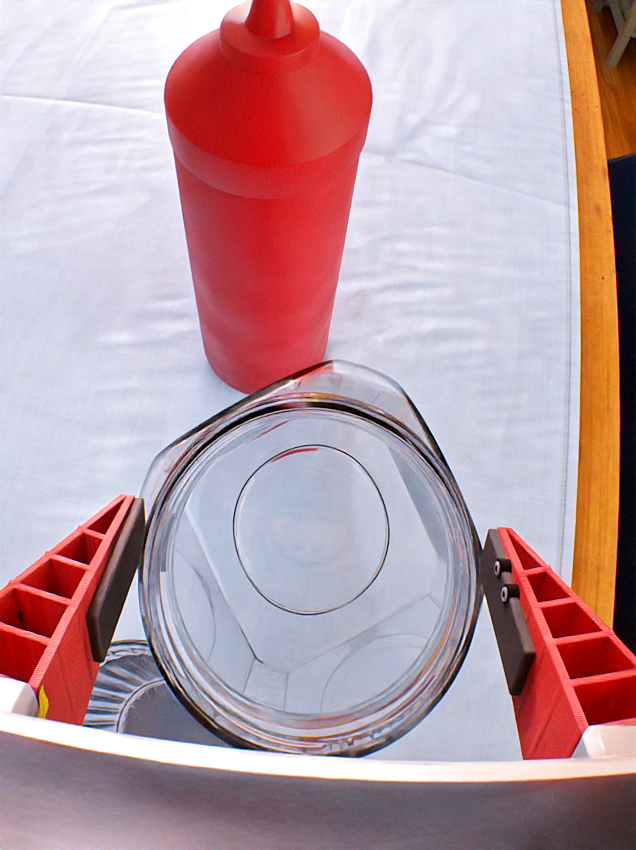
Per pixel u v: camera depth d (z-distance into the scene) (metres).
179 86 0.212
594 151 0.481
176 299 0.397
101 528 0.117
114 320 0.389
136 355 0.381
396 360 0.393
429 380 0.390
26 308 0.388
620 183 0.618
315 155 0.209
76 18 0.498
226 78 0.201
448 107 0.480
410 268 0.418
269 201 0.225
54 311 0.388
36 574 0.100
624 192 0.621
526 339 0.406
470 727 0.318
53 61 0.475
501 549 0.120
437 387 0.388
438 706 0.321
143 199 0.424
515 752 0.314
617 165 0.609
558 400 0.392
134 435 0.363
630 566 0.571
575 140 0.483
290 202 0.227
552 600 0.104
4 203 0.417
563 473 0.374
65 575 0.104
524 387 0.393
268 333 0.310
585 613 0.101
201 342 0.387
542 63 0.516
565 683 0.086
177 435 0.365
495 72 0.504
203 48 0.210
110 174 0.431
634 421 0.645
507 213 0.444
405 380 0.388
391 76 0.489
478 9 0.539
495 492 0.367
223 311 0.301
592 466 0.379
